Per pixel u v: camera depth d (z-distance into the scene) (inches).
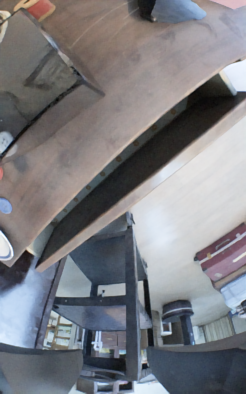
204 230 51.41
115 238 42.26
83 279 68.56
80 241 9.15
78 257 47.20
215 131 5.79
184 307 77.72
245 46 3.00
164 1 2.05
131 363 15.09
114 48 3.78
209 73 4.04
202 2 1.98
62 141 5.46
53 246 11.11
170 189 43.09
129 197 7.52
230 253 46.43
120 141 5.49
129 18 3.08
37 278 13.40
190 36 3.33
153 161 7.79
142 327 36.98
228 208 46.53
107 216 8.12
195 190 43.16
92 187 12.94
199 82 4.27
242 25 2.22
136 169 8.84
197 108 8.36
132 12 2.91
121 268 49.92
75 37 3.46
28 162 5.85
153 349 2.07
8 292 10.08
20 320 9.09
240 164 38.47
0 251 8.63
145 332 72.48
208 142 6.06
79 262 48.65
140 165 8.80
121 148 5.62
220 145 36.08
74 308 28.37
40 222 7.52
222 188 42.68
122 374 13.38
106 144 5.54
